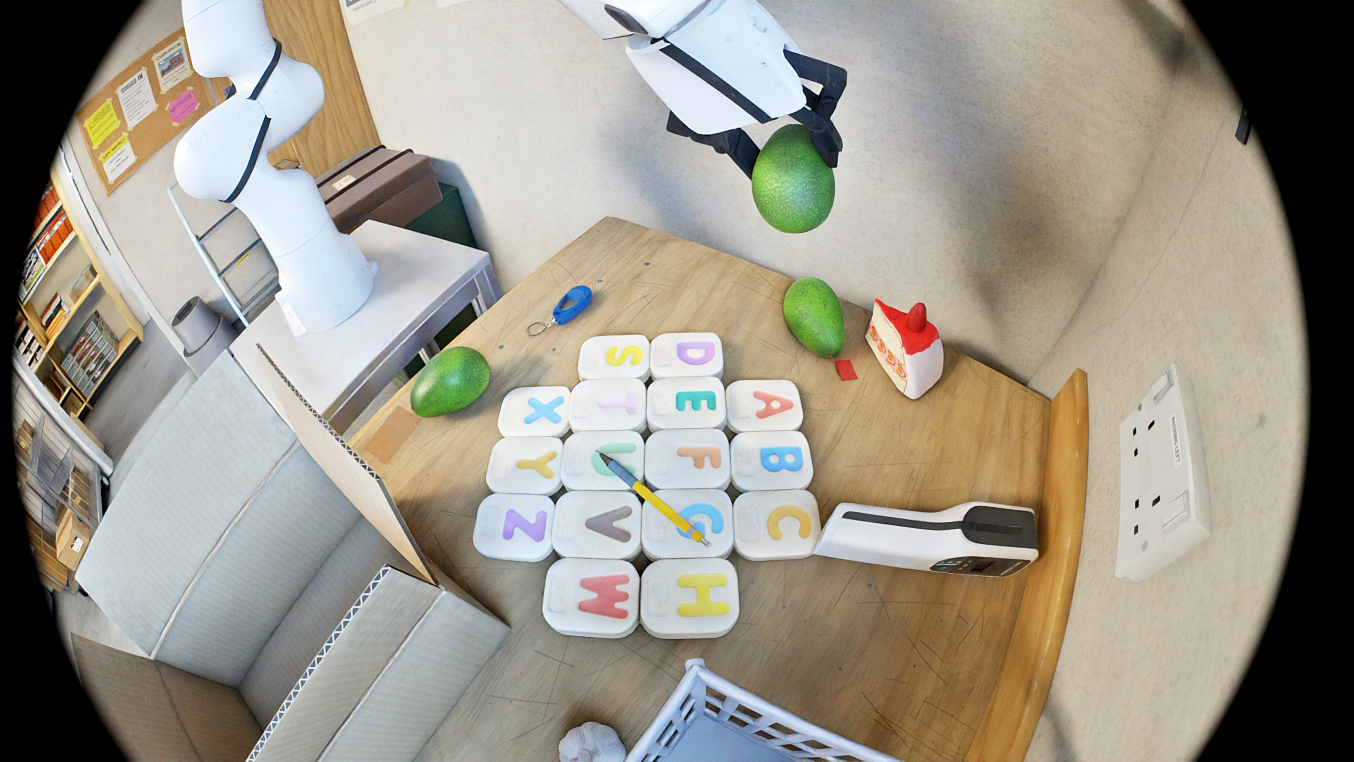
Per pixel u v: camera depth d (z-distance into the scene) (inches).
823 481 17.52
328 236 21.59
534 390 20.52
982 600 13.78
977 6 13.19
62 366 57.35
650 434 19.29
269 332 24.47
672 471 17.34
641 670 13.65
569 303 23.78
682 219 34.79
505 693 13.12
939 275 25.25
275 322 25.06
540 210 43.78
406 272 26.51
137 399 73.15
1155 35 7.24
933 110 18.73
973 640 12.93
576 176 37.70
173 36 36.02
